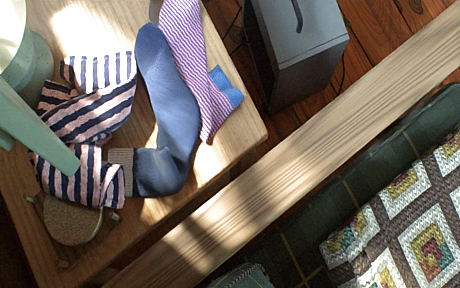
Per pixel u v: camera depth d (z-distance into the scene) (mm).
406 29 1532
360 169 1001
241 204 788
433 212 932
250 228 781
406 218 922
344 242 880
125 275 766
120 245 810
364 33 1529
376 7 1546
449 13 853
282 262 962
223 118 848
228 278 777
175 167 806
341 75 1502
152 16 875
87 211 794
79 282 798
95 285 947
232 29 1531
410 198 928
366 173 997
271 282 939
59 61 871
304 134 810
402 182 927
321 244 939
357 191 989
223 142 844
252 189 793
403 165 1000
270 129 1469
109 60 862
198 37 876
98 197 779
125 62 858
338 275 928
